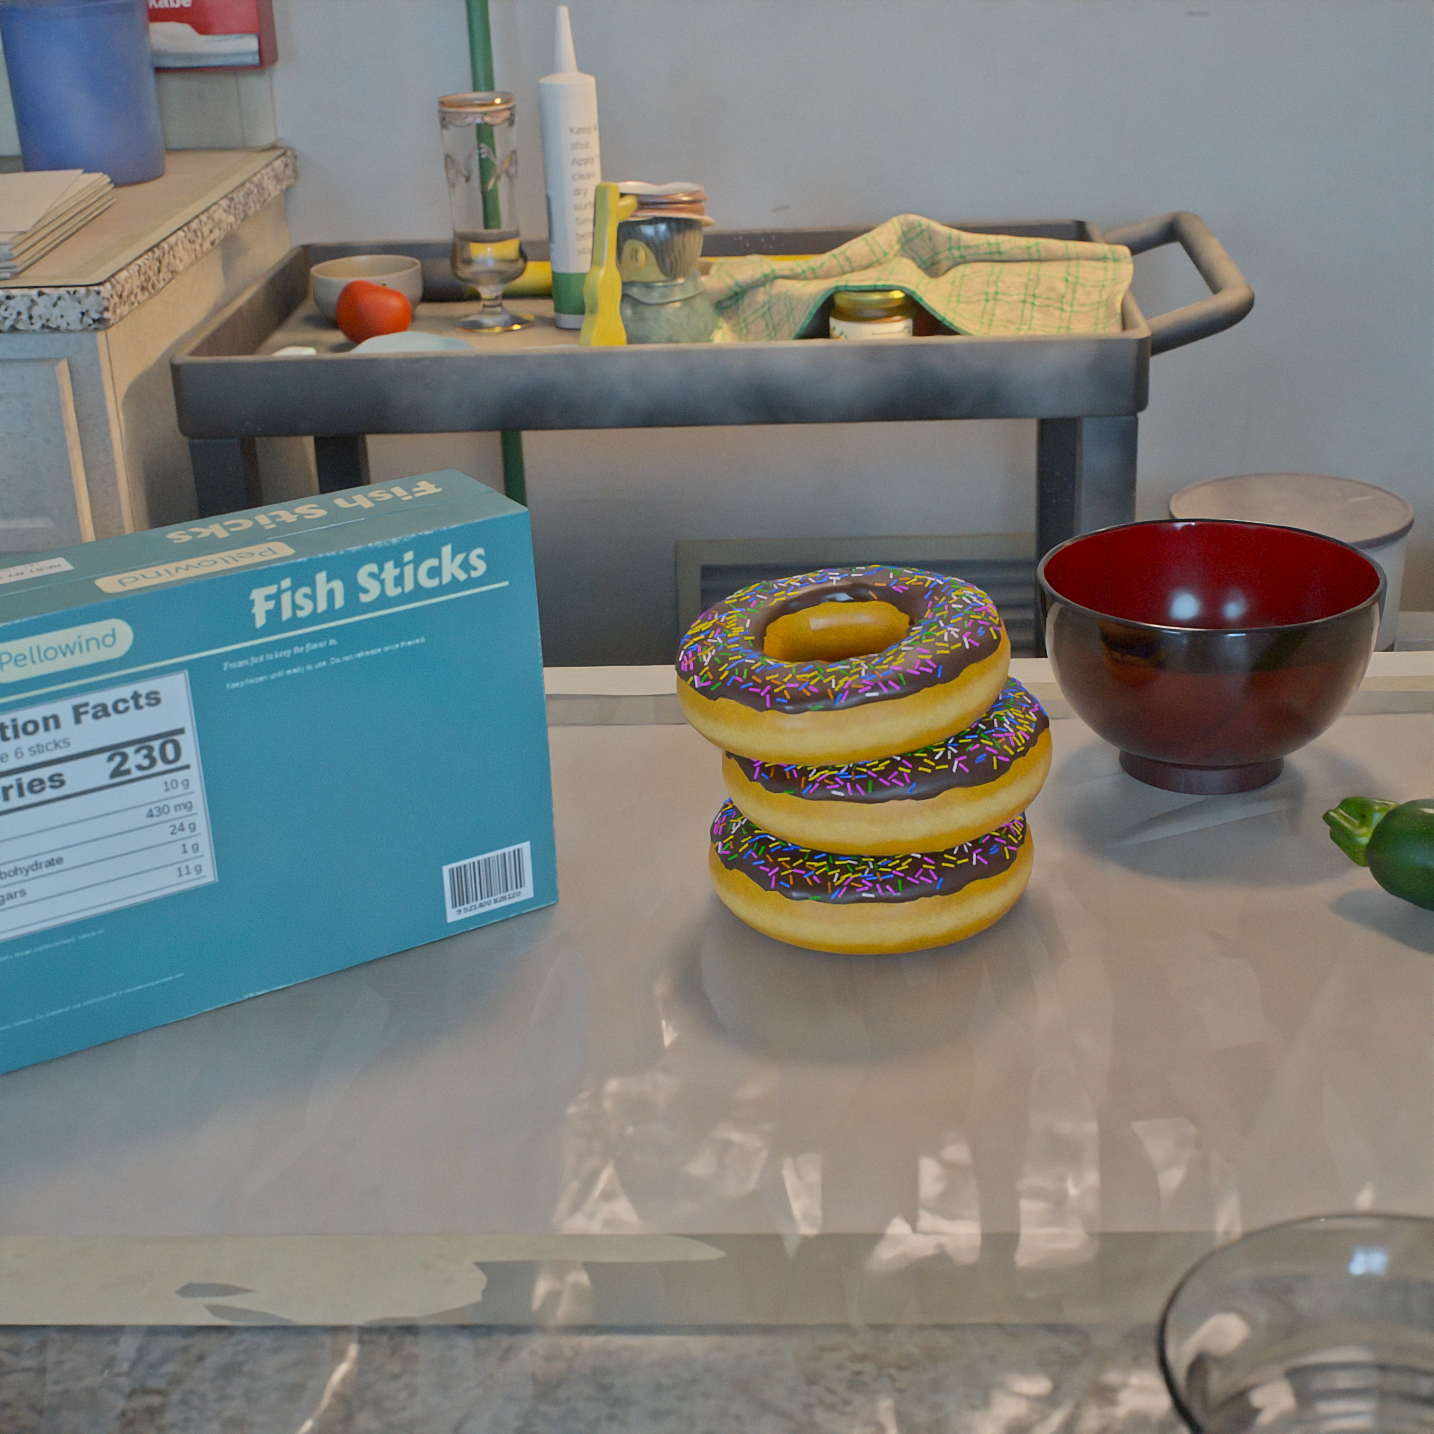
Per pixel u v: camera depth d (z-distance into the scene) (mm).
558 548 2431
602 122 2254
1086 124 2230
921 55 2213
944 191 2263
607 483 2400
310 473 2387
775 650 720
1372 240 2260
